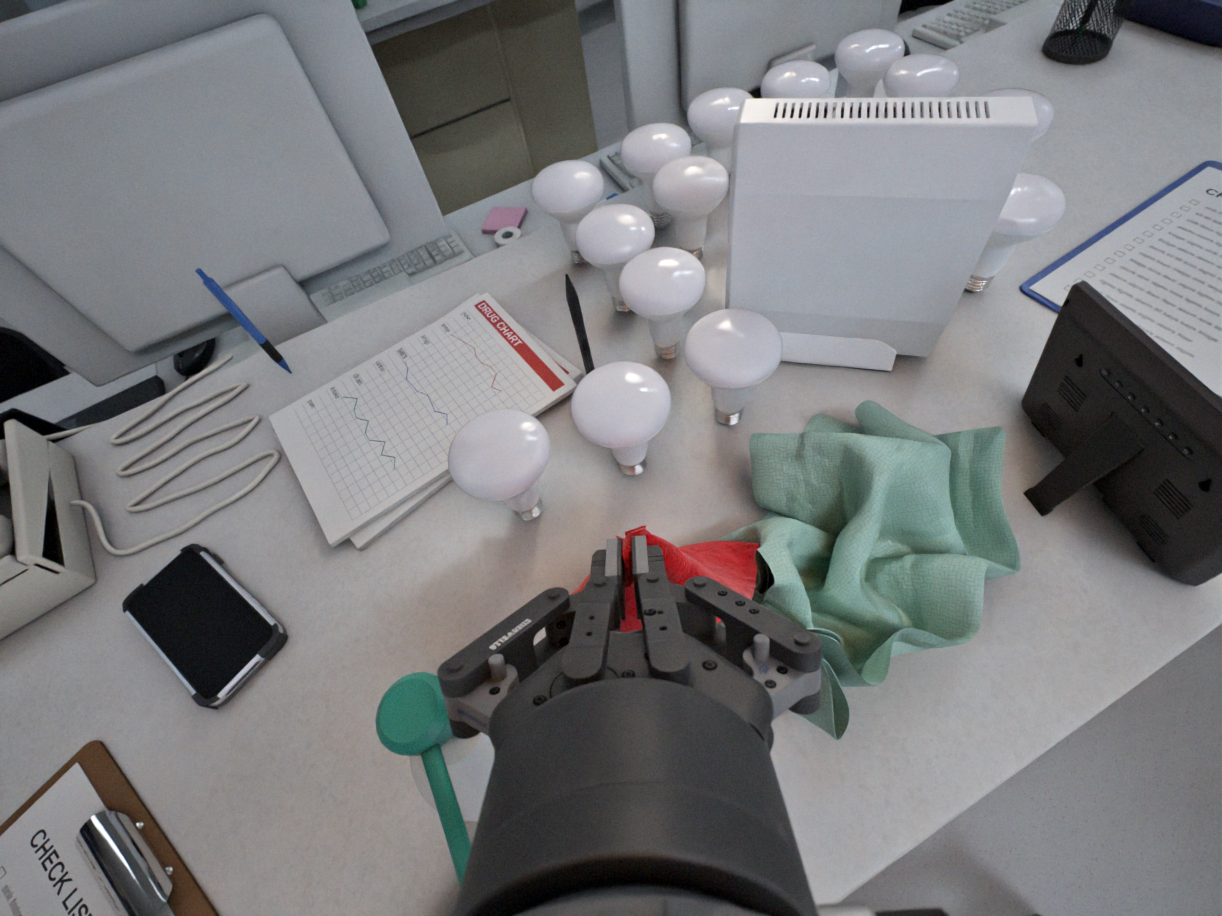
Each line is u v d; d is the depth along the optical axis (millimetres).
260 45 538
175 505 560
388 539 509
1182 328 520
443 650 449
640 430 413
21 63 497
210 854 392
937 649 405
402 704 227
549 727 128
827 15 795
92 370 698
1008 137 362
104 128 526
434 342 621
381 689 439
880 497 372
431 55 2001
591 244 529
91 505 553
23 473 523
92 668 478
